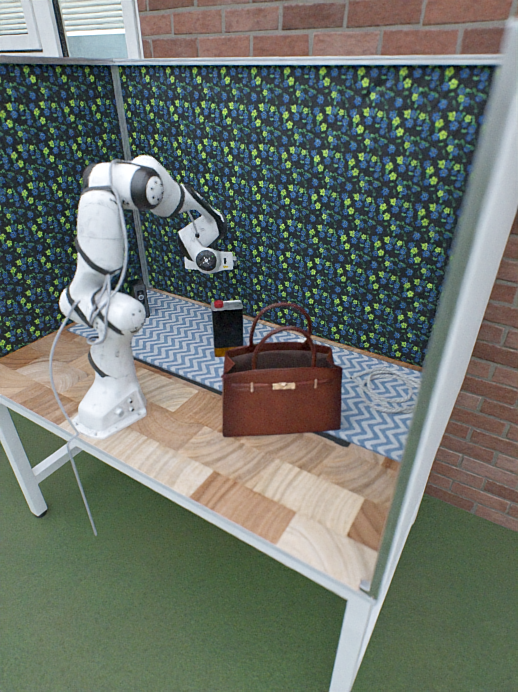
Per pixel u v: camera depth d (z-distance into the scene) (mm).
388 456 1181
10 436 1631
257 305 1798
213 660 1426
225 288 1847
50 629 1502
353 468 1146
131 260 1971
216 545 1772
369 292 1507
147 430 1263
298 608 1565
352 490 1086
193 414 1323
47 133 1484
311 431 1253
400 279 1428
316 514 1026
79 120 1569
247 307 1831
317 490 1085
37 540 1786
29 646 1457
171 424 1285
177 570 1682
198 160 1623
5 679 1378
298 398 1179
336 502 1055
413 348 1518
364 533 985
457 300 507
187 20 1552
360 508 1041
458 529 1840
